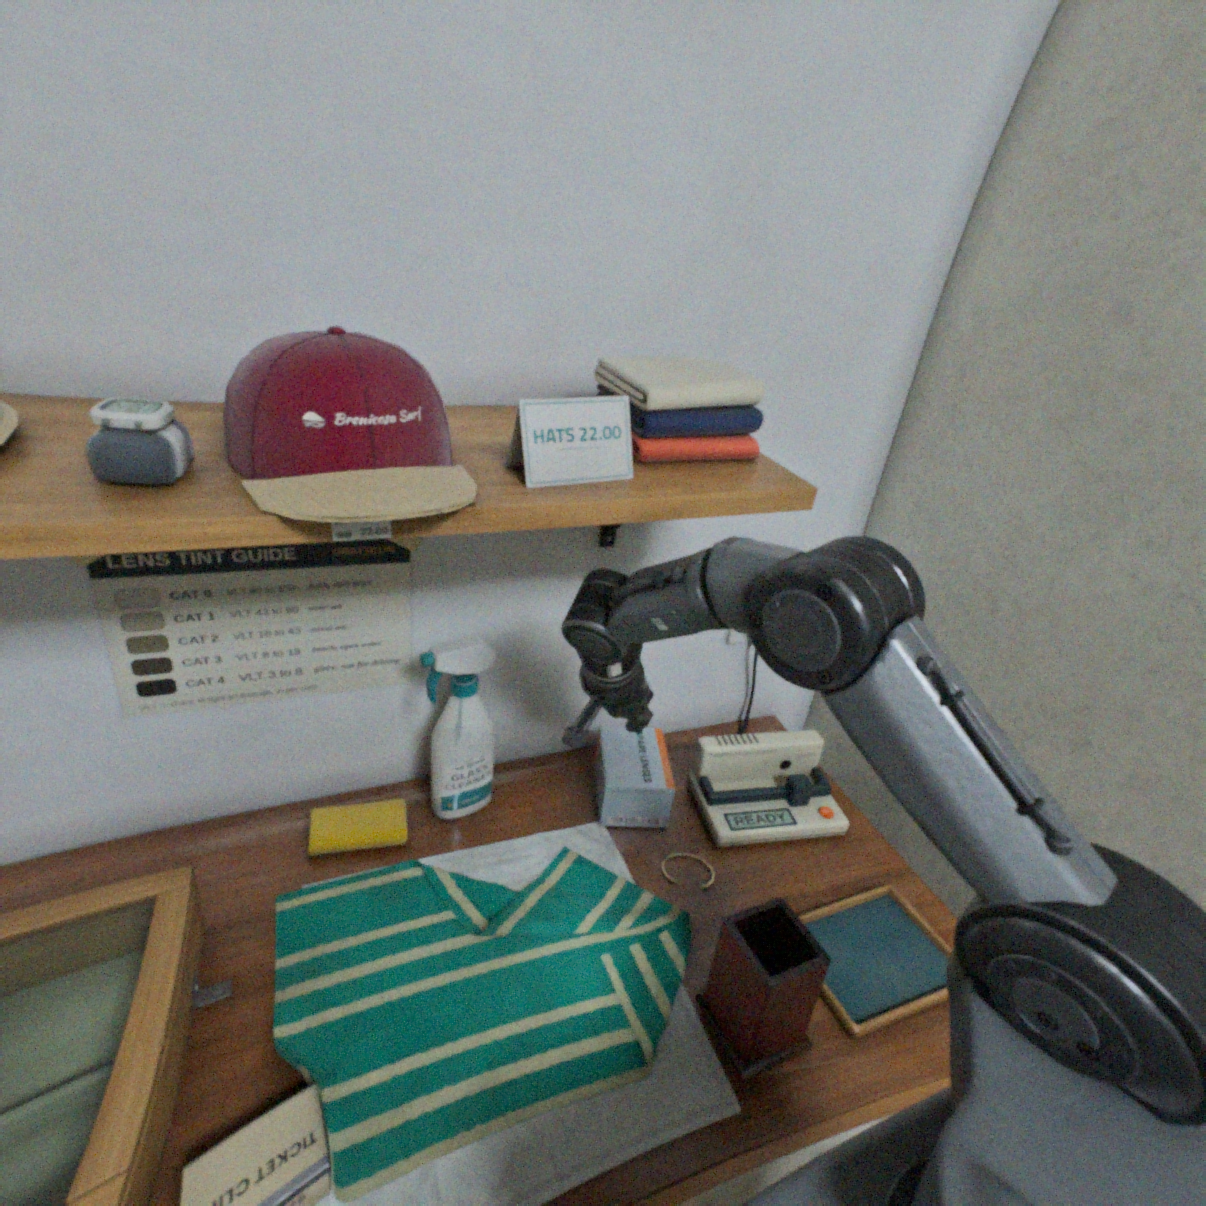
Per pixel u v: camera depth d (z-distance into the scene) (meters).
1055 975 0.425
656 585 0.573
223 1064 0.716
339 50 0.633
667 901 0.897
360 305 0.720
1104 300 0.777
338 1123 0.679
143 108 0.615
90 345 0.669
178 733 0.877
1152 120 0.752
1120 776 0.804
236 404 0.555
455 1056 0.727
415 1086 0.703
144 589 0.781
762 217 0.816
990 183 0.881
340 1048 0.726
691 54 0.720
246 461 0.562
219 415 0.686
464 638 0.879
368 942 0.816
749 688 1.189
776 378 0.921
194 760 0.902
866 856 0.991
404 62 0.649
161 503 0.519
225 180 0.645
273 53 0.622
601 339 0.818
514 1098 0.702
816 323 0.903
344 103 0.647
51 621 0.770
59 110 0.606
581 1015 0.769
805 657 0.485
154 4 0.598
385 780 1.019
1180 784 0.759
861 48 0.774
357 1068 0.713
